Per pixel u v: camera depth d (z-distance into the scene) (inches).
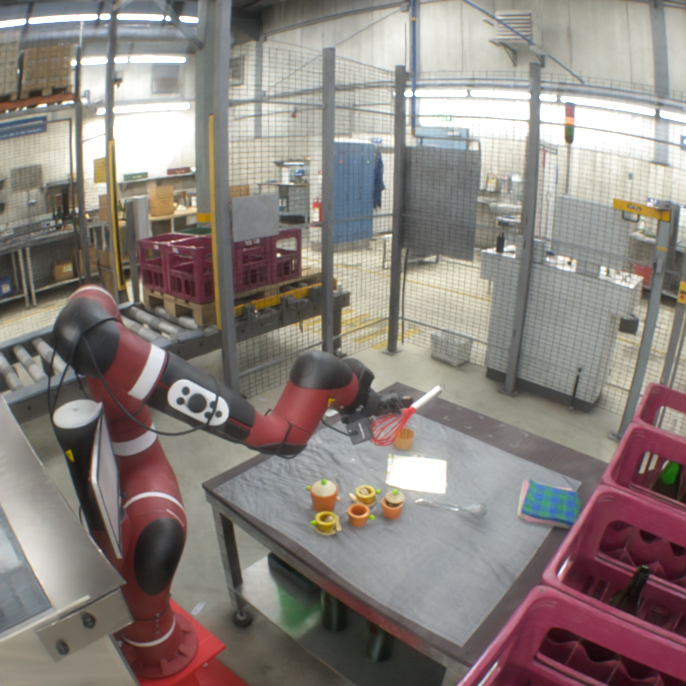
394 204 139.37
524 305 122.69
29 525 20.02
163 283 127.86
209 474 100.10
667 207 84.99
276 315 131.10
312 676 58.68
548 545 46.59
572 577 36.06
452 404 74.27
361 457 61.63
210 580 74.07
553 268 117.83
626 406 107.22
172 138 266.35
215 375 142.94
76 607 16.17
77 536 19.84
